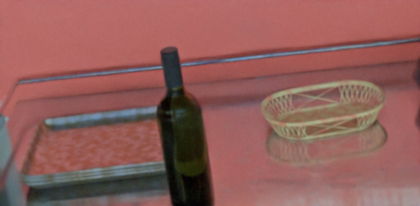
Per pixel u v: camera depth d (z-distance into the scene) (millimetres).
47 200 1609
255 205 1504
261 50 1956
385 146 1626
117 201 1574
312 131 1710
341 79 1909
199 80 1992
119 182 1634
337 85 1794
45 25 1949
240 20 1928
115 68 1987
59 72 1995
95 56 1976
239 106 1855
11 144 1833
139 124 1804
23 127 1899
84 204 1579
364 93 1834
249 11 1919
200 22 1933
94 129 1810
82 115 1825
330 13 1914
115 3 1921
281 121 1670
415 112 1730
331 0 1902
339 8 1909
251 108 1839
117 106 1933
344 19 1919
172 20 1933
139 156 1681
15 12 1938
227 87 1948
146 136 1752
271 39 1944
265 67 1973
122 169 1612
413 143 1623
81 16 1937
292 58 1962
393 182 1513
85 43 1963
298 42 1945
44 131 1815
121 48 1966
